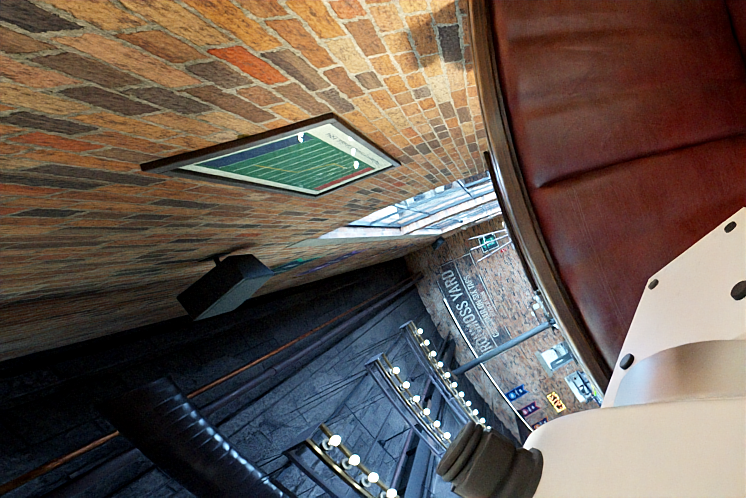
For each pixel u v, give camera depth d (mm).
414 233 3602
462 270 8380
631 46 482
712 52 601
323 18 183
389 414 2602
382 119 603
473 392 7726
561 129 426
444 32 460
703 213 626
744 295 70
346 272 3184
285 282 1325
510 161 406
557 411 10692
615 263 503
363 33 279
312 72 246
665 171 555
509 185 407
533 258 440
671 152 576
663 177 553
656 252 553
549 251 478
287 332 1371
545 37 388
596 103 460
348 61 305
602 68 456
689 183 590
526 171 417
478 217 6563
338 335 2372
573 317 491
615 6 449
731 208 668
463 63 644
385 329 4047
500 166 394
